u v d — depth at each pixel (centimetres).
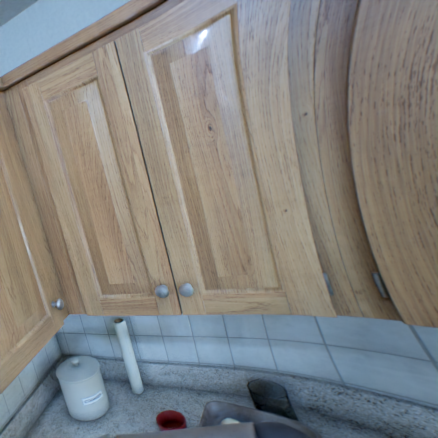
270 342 112.1
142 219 92.3
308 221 73.1
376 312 75.1
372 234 70.1
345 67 67.6
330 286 75.6
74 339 157.2
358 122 66.9
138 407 130.2
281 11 67.9
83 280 108.3
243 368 119.1
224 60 73.3
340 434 105.9
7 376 86.5
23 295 96.6
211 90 75.5
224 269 84.6
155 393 134.6
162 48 78.9
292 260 76.4
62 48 90.6
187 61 76.5
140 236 93.9
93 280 106.3
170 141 83.7
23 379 140.1
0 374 84.7
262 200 76.2
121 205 94.9
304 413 111.6
